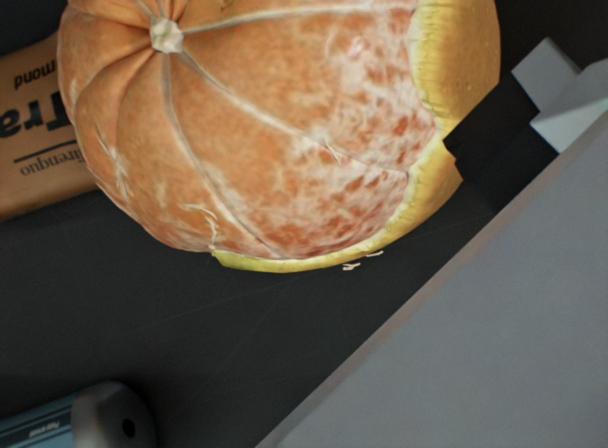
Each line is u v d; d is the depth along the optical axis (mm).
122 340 362
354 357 126
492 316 112
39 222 368
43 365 373
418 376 114
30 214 369
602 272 105
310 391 343
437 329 117
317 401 125
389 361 119
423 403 111
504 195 158
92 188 347
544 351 104
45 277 370
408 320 121
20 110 346
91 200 361
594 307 103
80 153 342
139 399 358
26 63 346
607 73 148
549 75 159
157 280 356
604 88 146
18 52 348
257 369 348
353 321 336
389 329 124
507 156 157
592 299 104
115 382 355
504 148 156
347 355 337
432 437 107
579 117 148
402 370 117
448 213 323
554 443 96
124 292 360
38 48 345
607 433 93
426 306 121
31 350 374
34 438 351
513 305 111
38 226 369
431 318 119
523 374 104
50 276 369
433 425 108
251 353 348
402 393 114
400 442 110
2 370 379
